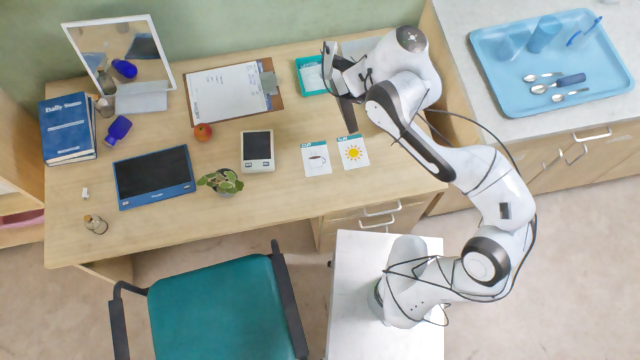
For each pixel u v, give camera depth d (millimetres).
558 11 1659
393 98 958
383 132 1656
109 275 1901
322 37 1804
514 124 1485
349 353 1543
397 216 1869
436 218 2319
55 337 2074
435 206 2079
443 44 1646
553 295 2191
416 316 1224
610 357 2094
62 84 1700
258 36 1723
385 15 1764
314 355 2070
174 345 1645
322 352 2075
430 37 1752
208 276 1740
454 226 2306
